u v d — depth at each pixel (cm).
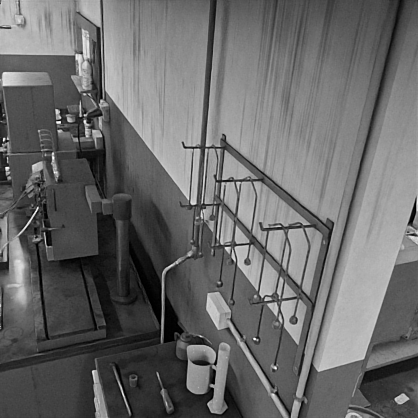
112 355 189.6
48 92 285.5
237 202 127.1
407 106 87.4
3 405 198.6
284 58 116.7
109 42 332.3
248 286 152.5
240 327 162.7
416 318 317.5
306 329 120.2
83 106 516.9
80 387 210.7
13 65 484.3
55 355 196.6
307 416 126.2
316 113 106.5
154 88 233.6
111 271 255.4
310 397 123.0
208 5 158.1
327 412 129.2
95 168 479.0
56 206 223.1
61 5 475.2
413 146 93.0
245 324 158.3
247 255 137.0
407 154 93.4
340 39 95.8
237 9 138.1
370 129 90.4
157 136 238.2
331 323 110.4
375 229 100.5
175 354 192.8
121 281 228.7
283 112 120.0
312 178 110.9
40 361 195.0
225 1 145.2
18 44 477.0
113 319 220.7
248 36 133.5
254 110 135.0
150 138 252.2
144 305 231.7
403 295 122.6
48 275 234.8
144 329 216.2
